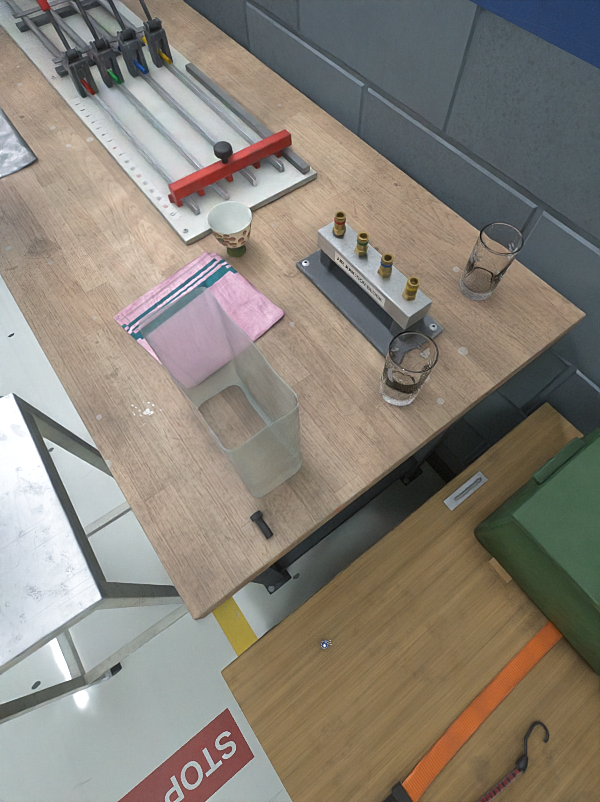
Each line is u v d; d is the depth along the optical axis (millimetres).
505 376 590
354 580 664
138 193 761
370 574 667
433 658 617
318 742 578
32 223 733
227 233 621
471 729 580
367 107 787
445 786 556
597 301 630
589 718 584
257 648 627
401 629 634
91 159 804
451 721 585
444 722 585
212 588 479
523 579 616
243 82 905
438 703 594
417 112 703
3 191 770
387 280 571
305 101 872
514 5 505
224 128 819
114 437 560
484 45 558
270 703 597
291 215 731
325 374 596
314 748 575
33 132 843
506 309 639
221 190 725
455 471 1343
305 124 839
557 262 647
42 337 631
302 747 576
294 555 1170
